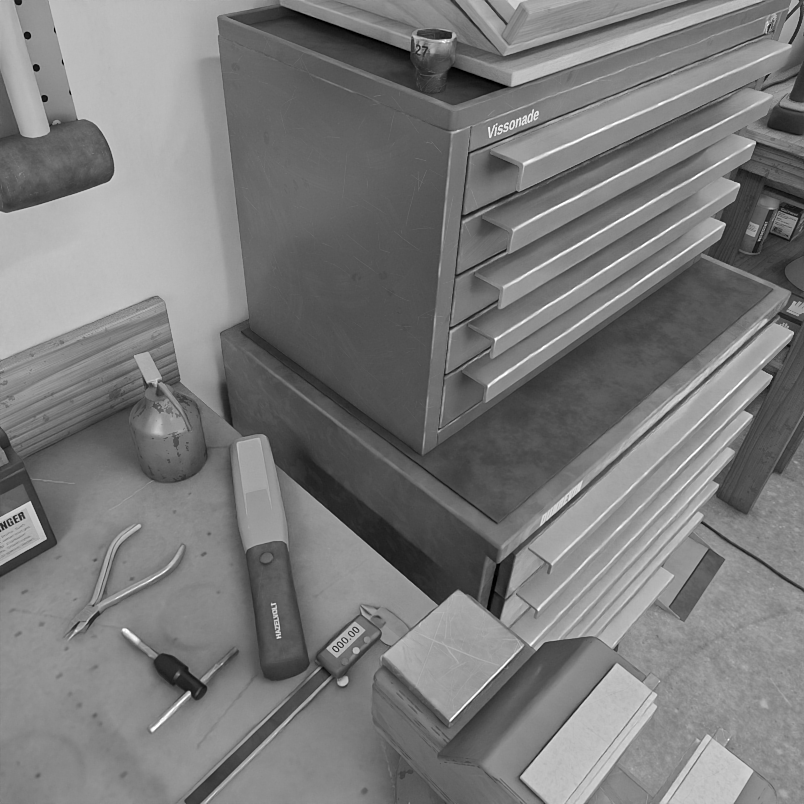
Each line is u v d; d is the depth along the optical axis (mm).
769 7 832
